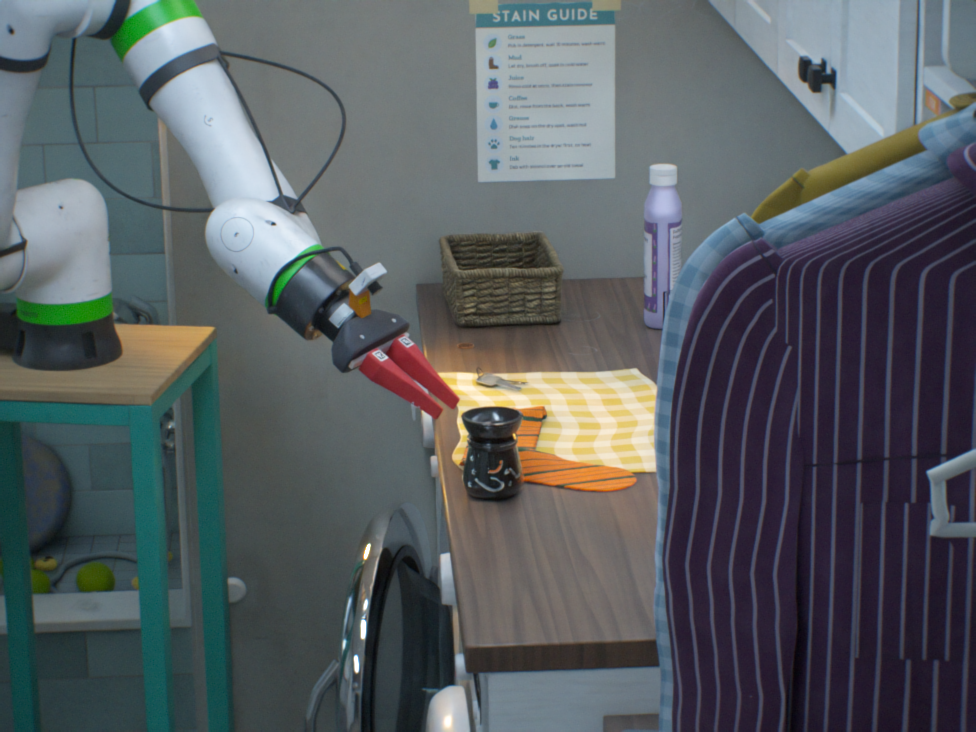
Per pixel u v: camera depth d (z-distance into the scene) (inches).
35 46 133.03
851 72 113.83
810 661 74.26
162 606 145.18
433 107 161.57
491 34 160.44
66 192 145.24
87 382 143.97
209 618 158.17
